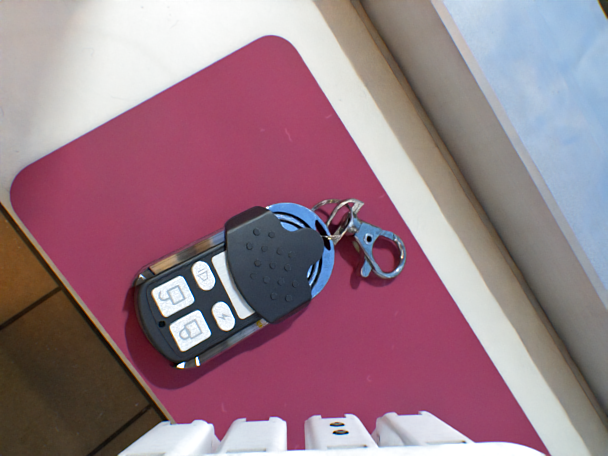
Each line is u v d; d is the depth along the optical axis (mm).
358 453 81
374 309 242
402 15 241
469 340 263
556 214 242
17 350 660
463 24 227
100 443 689
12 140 189
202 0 224
